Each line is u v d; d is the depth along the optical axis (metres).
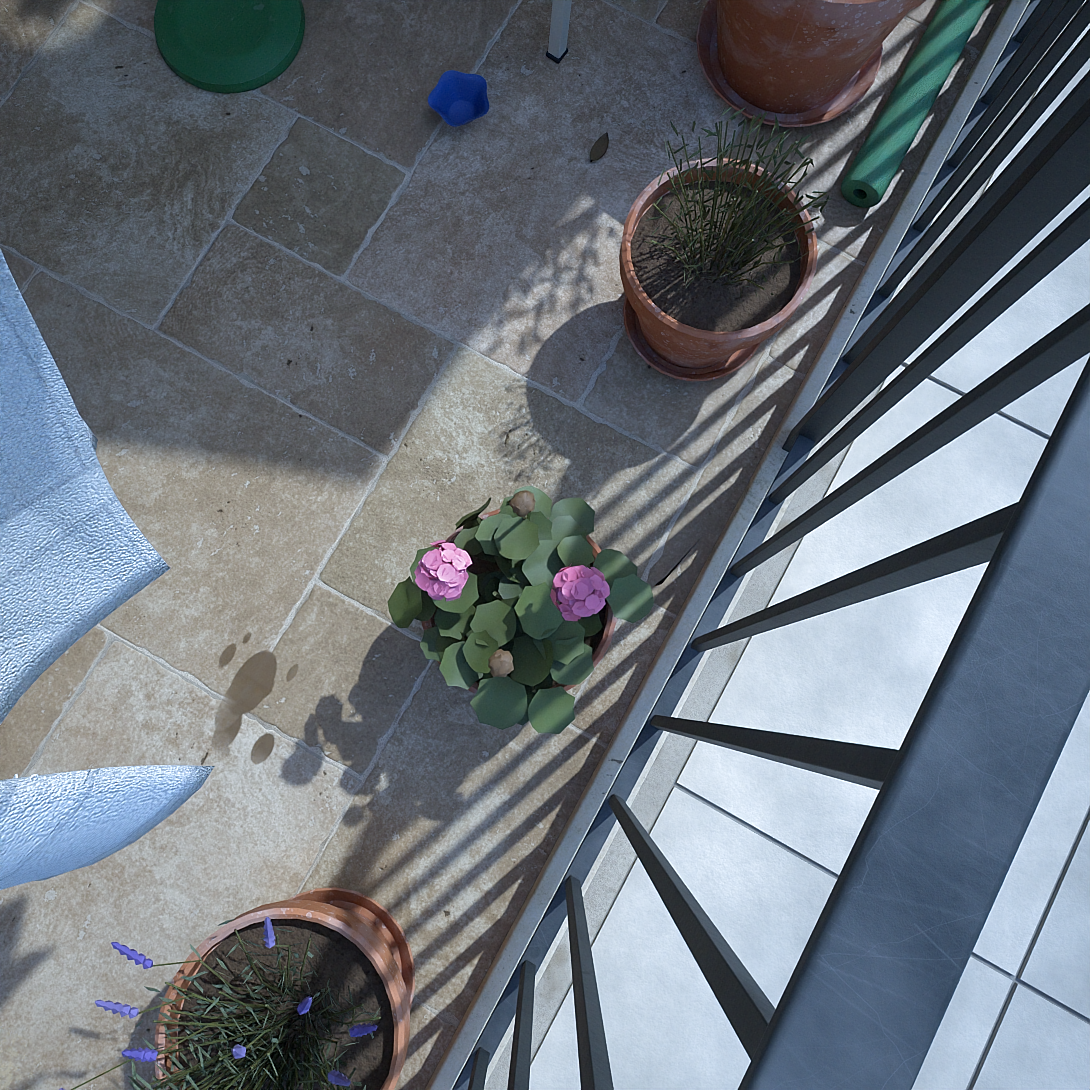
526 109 1.440
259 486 1.334
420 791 1.258
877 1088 0.274
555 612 0.982
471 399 1.357
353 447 1.344
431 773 1.262
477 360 1.368
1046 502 0.306
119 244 1.400
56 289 1.388
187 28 1.434
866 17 1.150
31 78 1.449
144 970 1.218
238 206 1.412
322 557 1.316
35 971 1.218
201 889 1.236
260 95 1.446
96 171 1.422
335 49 1.459
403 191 1.417
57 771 1.263
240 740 1.270
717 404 1.355
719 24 1.351
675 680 1.145
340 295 1.386
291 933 1.030
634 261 1.184
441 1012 1.209
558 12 1.369
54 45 1.460
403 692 1.281
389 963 1.012
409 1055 1.199
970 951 0.282
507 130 1.434
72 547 0.422
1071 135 0.573
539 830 1.249
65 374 1.364
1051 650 0.297
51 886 1.237
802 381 1.362
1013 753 0.291
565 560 0.980
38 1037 1.204
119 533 0.441
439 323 1.378
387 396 1.358
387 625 1.298
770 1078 0.275
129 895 1.235
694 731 0.793
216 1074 1.003
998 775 0.290
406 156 1.426
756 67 1.329
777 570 1.351
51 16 1.469
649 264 1.182
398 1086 1.193
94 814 0.308
